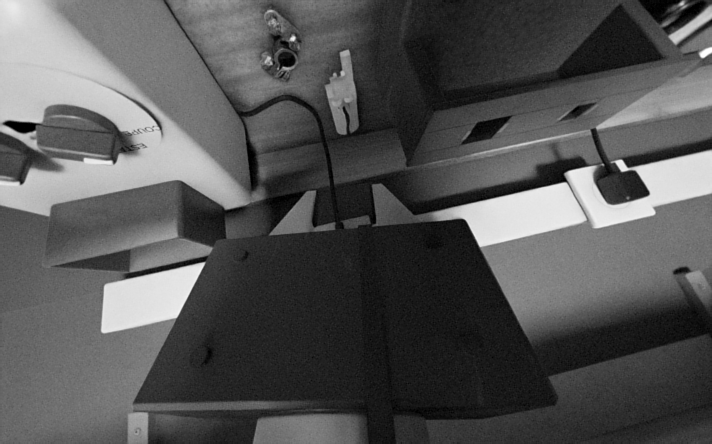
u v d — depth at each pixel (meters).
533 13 0.189
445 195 0.362
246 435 0.277
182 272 0.288
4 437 0.279
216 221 0.223
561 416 0.280
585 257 0.333
